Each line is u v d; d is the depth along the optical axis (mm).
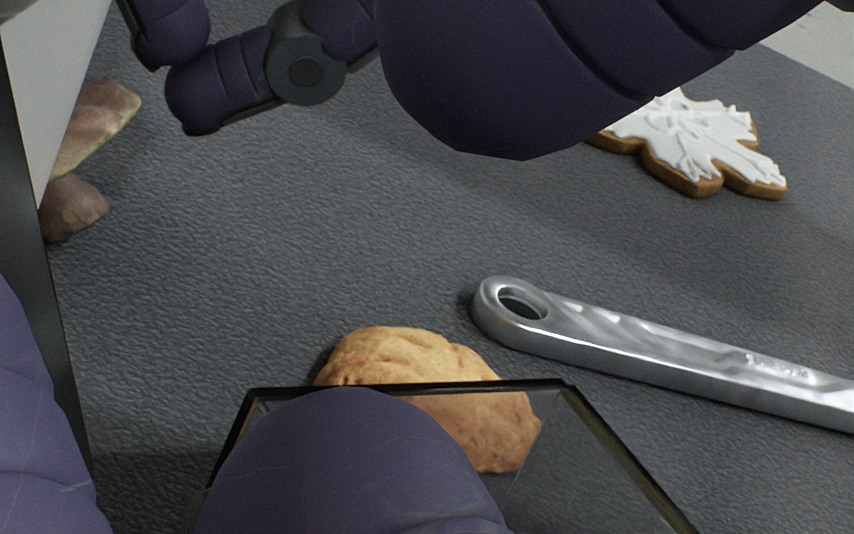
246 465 129
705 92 798
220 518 130
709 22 122
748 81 830
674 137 722
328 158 614
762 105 813
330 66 457
